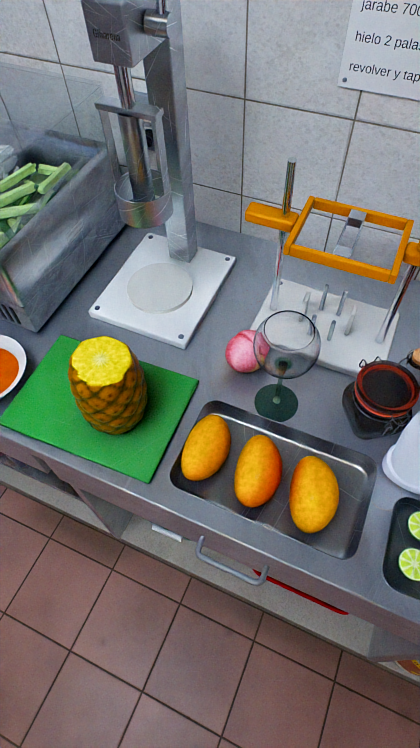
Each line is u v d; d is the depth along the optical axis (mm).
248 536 694
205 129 905
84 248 963
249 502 687
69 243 907
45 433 786
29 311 867
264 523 701
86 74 919
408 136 761
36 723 1295
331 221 950
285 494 726
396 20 645
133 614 1439
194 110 883
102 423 727
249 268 1009
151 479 741
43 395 829
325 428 789
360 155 819
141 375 710
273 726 1276
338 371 848
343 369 837
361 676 1333
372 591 647
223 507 713
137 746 1260
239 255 1032
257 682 1333
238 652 1375
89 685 1340
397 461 688
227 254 1035
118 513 1377
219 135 903
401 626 721
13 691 1338
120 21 538
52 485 1245
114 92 925
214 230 1082
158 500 728
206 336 908
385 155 800
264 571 773
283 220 723
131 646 1392
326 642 1375
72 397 825
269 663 1357
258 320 898
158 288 942
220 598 1457
